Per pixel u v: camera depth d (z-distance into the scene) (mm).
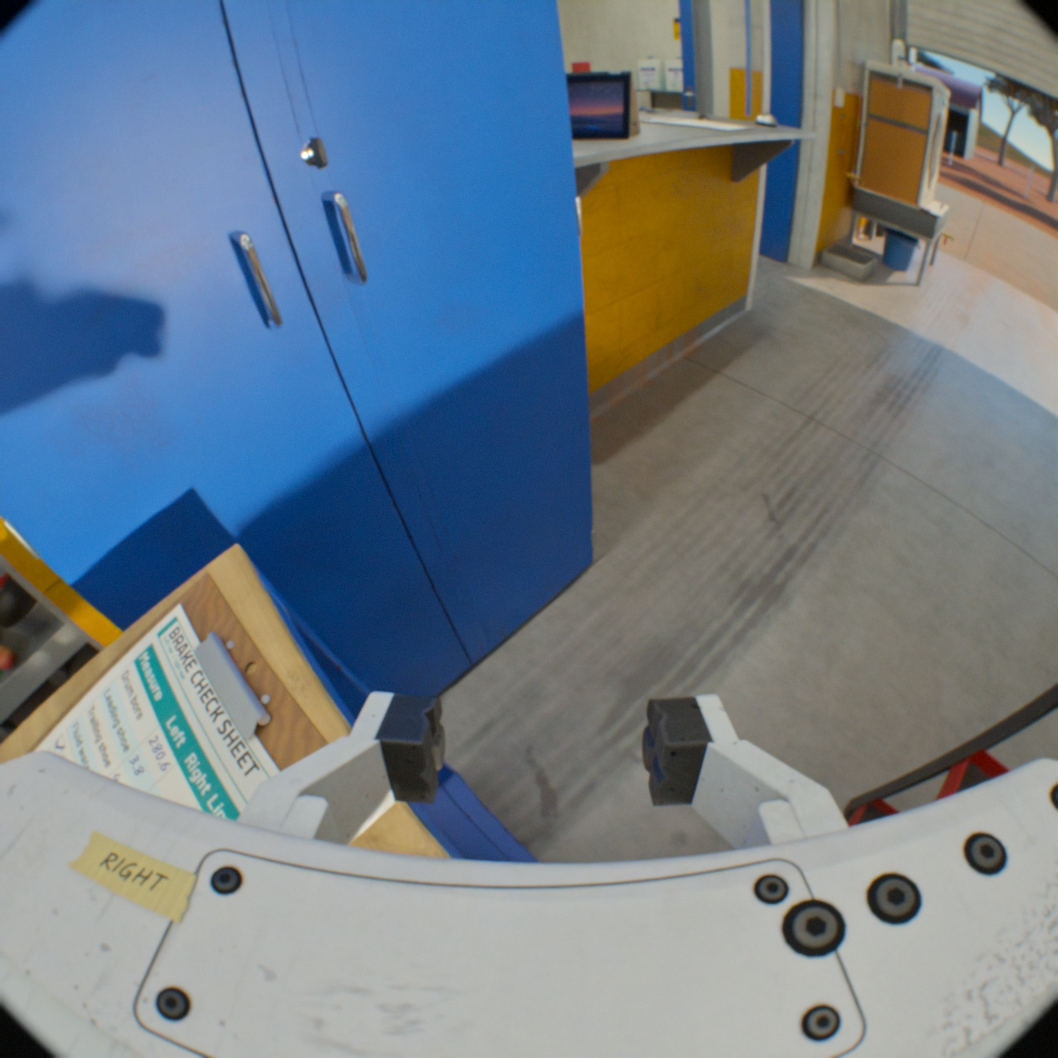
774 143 1338
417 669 1014
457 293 609
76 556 408
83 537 407
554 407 876
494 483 872
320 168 388
